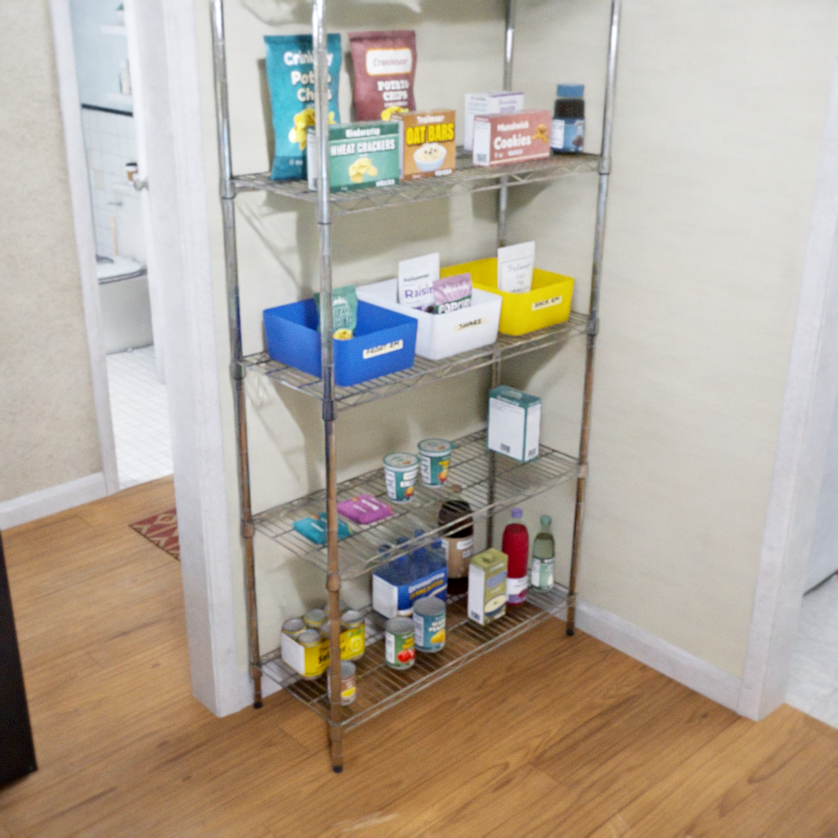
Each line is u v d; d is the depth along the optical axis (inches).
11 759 98.20
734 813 97.98
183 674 116.60
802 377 96.41
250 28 89.93
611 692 114.38
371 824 96.29
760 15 91.11
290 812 97.57
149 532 145.88
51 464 149.20
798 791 100.72
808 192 91.98
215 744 106.07
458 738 107.25
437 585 116.49
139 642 122.09
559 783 101.41
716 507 107.42
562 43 106.79
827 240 91.40
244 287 97.04
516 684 115.52
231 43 89.12
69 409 148.67
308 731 108.03
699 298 102.66
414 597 114.33
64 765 103.06
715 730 108.77
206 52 87.80
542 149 101.48
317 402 107.03
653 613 117.16
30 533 145.50
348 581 117.63
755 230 96.54
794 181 92.66
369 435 113.37
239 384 97.60
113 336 212.57
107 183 235.95
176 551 141.16
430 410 118.77
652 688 115.09
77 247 142.50
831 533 130.24
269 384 102.21
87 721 109.14
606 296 110.81
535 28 108.76
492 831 95.64
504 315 104.00
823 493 125.14
